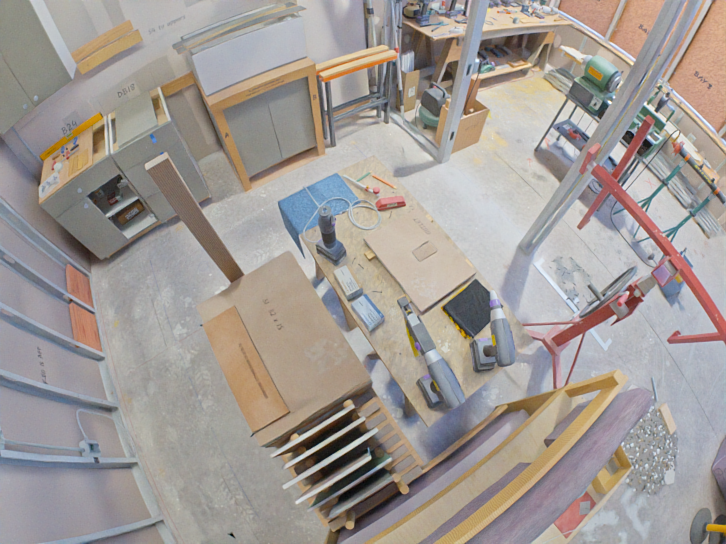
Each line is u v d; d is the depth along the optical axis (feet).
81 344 5.658
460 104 7.194
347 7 7.193
